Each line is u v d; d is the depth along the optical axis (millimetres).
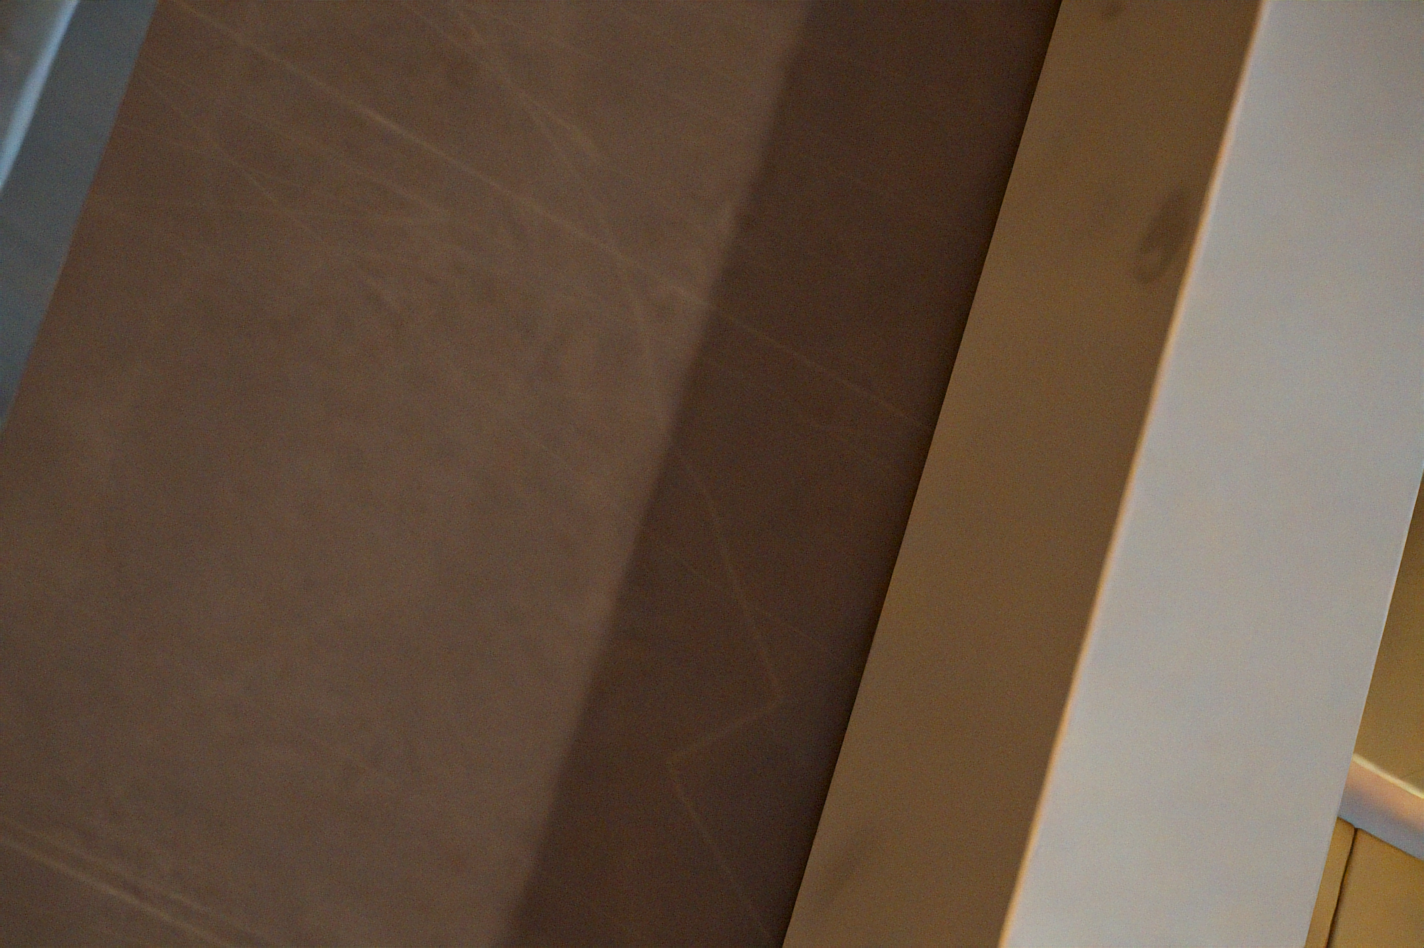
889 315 343
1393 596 487
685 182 333
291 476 309
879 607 338
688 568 328
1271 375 323
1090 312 329
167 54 308
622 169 330
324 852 306
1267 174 325
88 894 295
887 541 340
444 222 319
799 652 333
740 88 337
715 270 333
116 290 303
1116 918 307
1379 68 334
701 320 332
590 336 326
